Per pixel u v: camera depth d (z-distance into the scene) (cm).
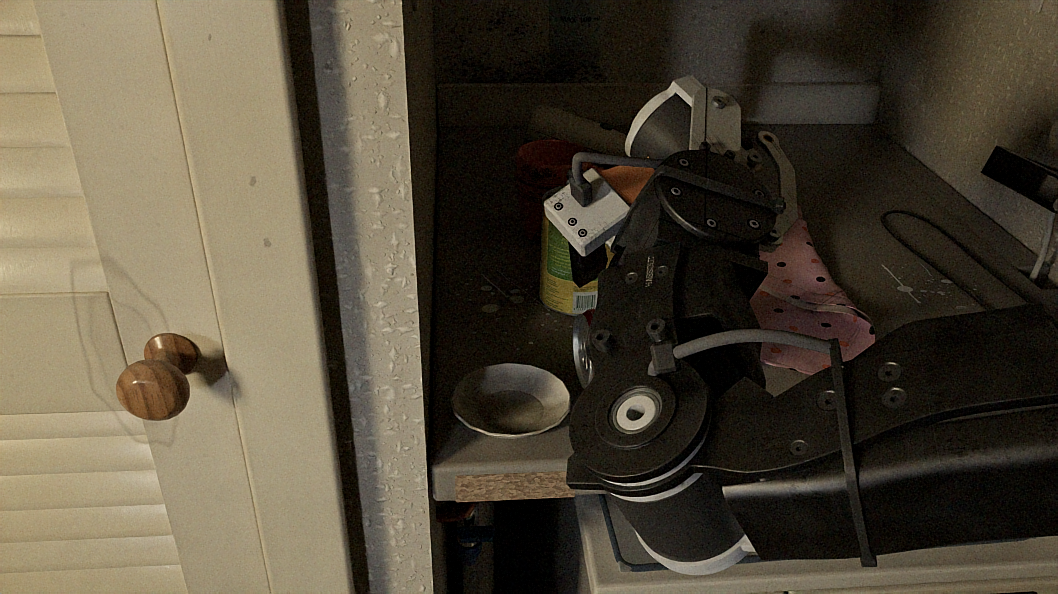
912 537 31.9
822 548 33.2
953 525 31.0
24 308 52.5
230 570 65.1
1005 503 29.6
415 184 56.3
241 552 64.2
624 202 47.5
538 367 71.7
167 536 64.6
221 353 55.3
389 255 53.7
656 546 36.8
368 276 54.3
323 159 50.1
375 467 62.2
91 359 54.7
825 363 75.6
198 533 62.9
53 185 49.0
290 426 56.5
